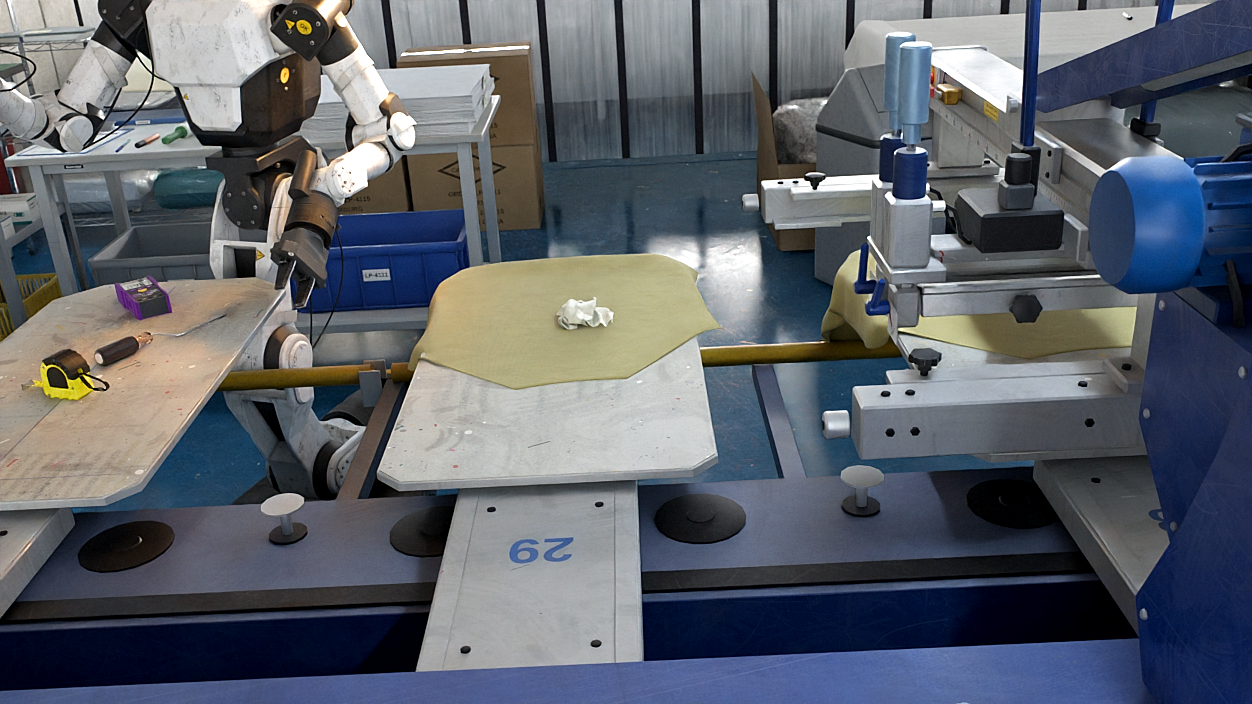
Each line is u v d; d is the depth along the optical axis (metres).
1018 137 1.693
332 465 2.700
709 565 1.454
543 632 1.254
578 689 1.094
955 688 1.068
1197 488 1.074
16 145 5.712
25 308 3.911
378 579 1.464
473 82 3.743
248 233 4.208
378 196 5.317
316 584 1.461
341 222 4.194
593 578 1.342
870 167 4.081
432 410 1.710
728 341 4.054
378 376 2.401
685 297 2.071
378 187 5.300
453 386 1.784
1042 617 1.404
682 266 2.221
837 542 1.486
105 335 2.060
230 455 3.462
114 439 1.678
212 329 2.060
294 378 2.416
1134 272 1.016
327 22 2.216
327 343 4.232
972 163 2.255
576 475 1.516
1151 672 1.039
